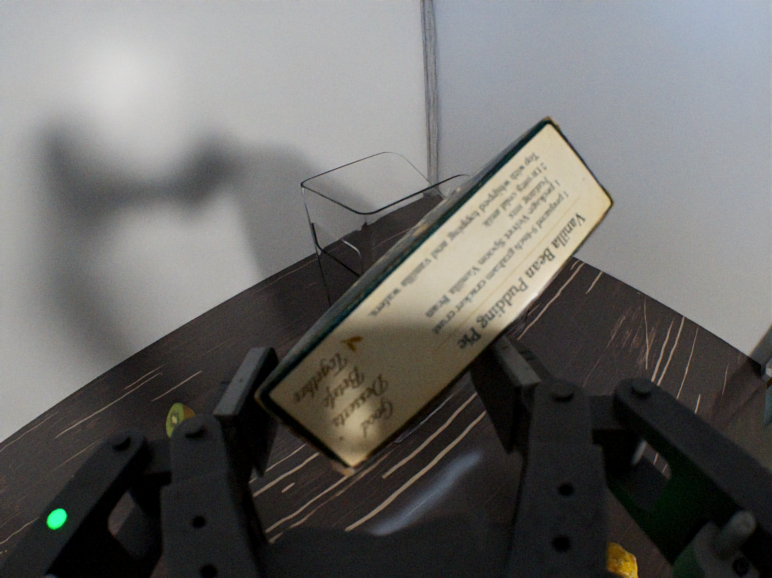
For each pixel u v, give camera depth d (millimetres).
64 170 334
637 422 54
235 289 643
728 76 264
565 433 54
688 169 393
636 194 492
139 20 306
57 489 308
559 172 83
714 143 336
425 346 82
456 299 82
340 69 568
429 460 379
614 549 218
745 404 332
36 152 289
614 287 580
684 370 413
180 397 463
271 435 90
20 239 315
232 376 94
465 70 634
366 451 83
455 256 81
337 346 80
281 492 354
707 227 404
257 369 89
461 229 81
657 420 50
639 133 435
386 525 320
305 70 526
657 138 414
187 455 55
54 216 348
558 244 83
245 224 597
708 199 384
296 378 80
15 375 357
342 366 81
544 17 444
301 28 477
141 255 481
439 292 82
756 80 229
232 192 551
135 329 521
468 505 330
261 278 674
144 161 421
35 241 336
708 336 452
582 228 84
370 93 637
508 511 317
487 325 83
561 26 433
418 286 81
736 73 251
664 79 353
